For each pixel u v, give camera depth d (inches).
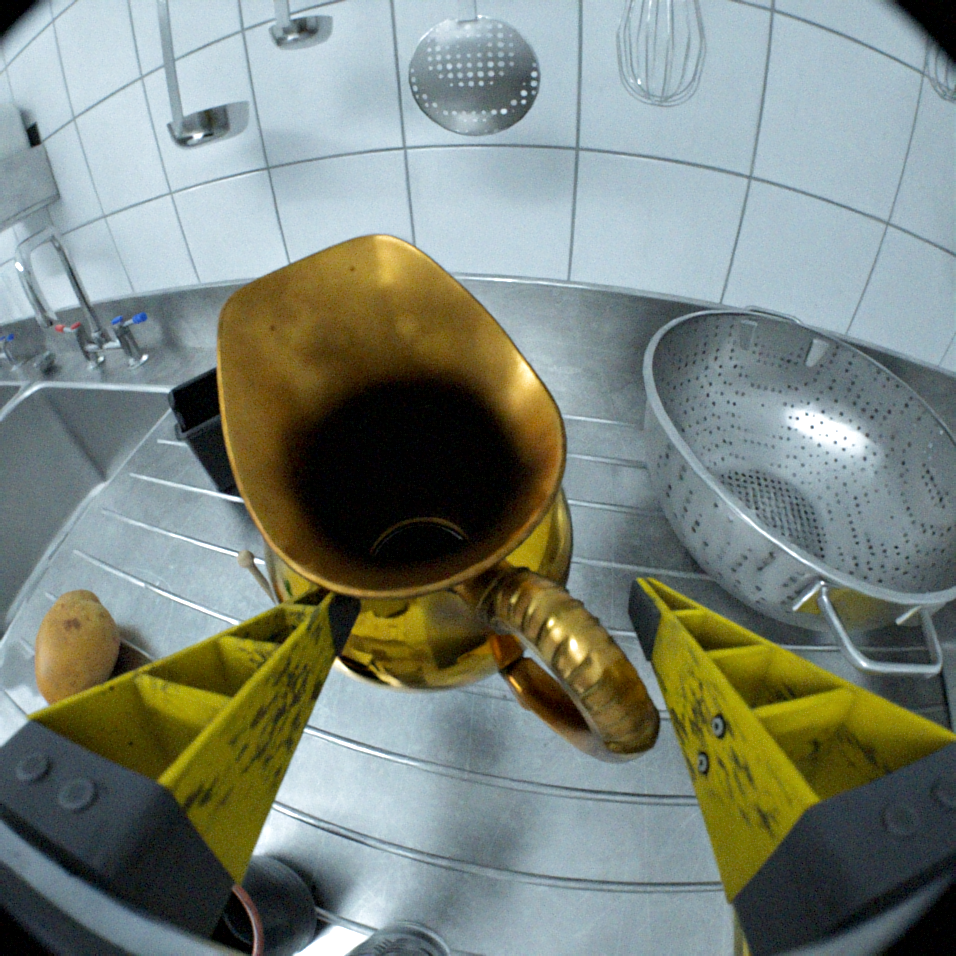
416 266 3.90
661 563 14.55
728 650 2.26
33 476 29.21
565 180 16.63
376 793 9.90
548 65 12.95
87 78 13.47
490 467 7.33
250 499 3.21
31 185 17.09
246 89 15.02
